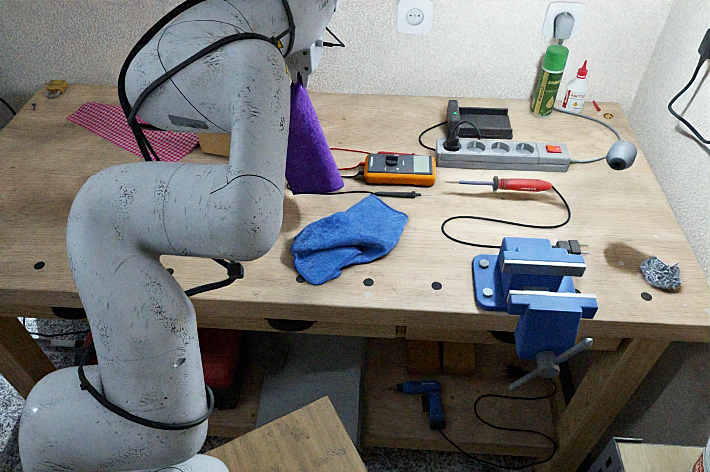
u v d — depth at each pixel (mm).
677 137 1151
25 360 1249
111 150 1222
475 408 1452
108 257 432
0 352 1194
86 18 1315
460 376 1525
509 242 918
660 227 1045
